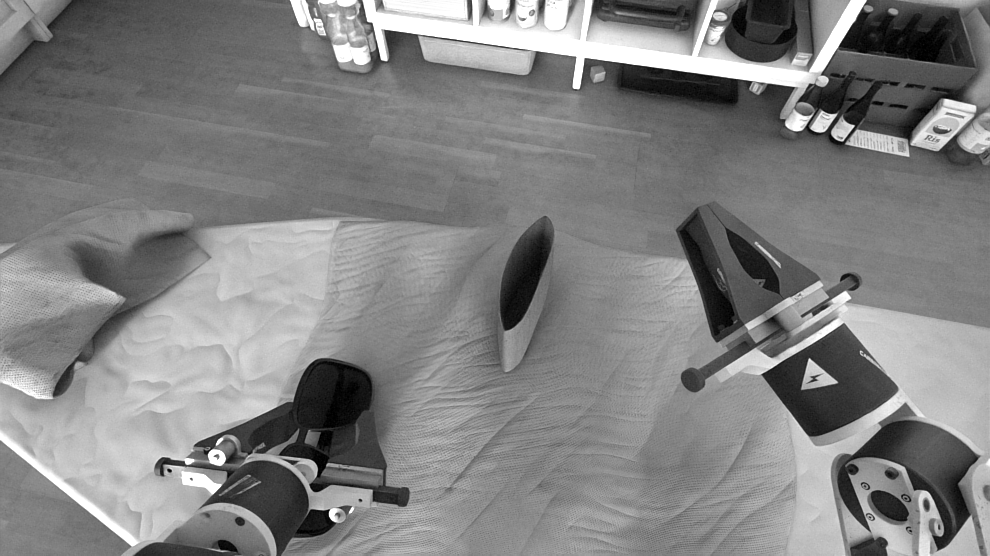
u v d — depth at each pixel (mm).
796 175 1757
